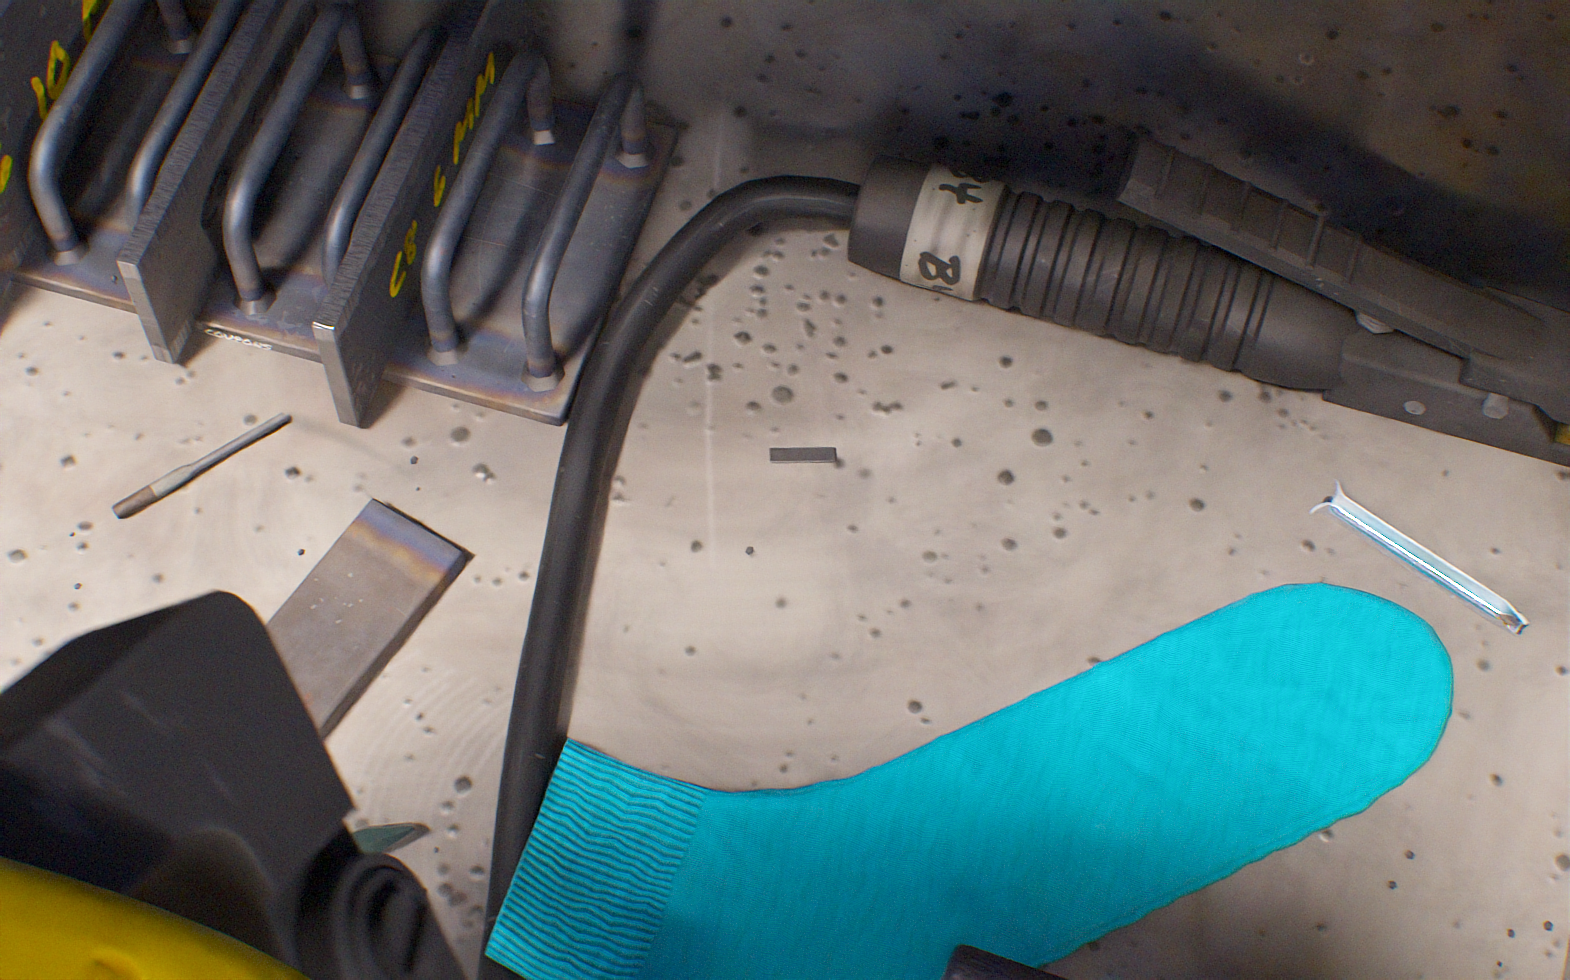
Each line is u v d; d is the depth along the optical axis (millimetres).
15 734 153
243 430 722
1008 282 720
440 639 690
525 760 658
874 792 665
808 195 734
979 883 653
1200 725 676
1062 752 672
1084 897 651
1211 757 671
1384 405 718
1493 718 680
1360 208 765
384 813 664
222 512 709
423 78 731
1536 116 783
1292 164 773
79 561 701
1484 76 791
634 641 690
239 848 167
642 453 720
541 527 707
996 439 723
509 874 642
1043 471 718
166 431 722
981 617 694
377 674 684
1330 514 705
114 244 747
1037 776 668
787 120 780
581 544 692
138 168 709
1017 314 745
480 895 653
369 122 771
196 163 704
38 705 158
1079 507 712
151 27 789
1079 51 795
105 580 698
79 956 129
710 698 681
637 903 649
